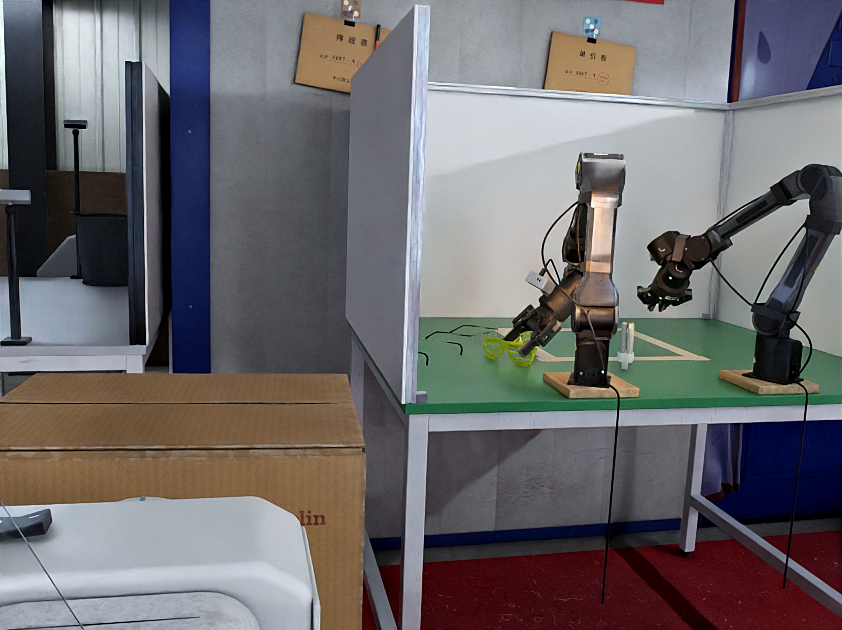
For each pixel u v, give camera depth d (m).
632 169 2.395
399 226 1.416
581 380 1.495
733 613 2.254
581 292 1.497
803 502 2.952
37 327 2.184
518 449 2.636
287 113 2.300
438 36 2.360
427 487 2.586
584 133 2.347
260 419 0.760
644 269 2.455
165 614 0.303
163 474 0.678
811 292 2.069
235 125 2.274
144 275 1.975
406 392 1.389
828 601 1.928
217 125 2.263
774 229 2.222
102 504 0.385
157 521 0.368
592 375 1.483
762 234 2.276
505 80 2.426
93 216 3.216
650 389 1.561
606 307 1.504
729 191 2.438
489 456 2.617
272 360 2.407
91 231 3.017
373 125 1.746
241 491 0.690
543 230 2.370
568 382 1.502
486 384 1.554
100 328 2.205
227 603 0.318
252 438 0.703
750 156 2.332
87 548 0.338
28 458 0.658
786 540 2.757
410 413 1.396
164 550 0.340
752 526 2.874
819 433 2.917
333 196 2.368
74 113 4.806
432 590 2.335
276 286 2.374
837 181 1.485
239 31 2.235
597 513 2.742
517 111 2.296
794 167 2.136
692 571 2.507
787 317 1.561
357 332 2.011
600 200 1.465
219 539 0.353
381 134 1.630
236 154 2.287
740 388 1.595
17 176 4.509
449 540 2.629
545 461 2.665
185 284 2.310
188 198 2.273
